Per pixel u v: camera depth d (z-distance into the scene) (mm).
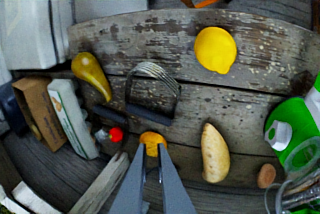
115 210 54
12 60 455
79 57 267
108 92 317
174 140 330
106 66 312
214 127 271
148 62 254
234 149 272
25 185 133
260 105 209
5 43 443
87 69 274
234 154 279
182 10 200
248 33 172
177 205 56
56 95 338
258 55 178
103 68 319
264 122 217
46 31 315
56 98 345
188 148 324
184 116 289
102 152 550
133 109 301
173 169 85
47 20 307
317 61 118
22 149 517
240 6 727
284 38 143
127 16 240
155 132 342
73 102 358
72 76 381
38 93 395
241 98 222
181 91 267
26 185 134
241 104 226
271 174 217
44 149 540
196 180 372
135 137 382
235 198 311
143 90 301
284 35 141
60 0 328
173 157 360
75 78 378
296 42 133
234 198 312
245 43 181
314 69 127
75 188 384
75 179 419
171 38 229
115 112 356
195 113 275
